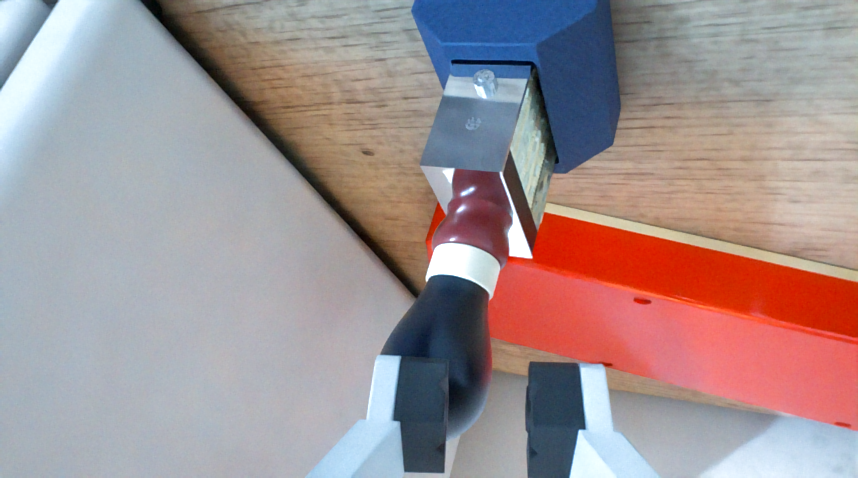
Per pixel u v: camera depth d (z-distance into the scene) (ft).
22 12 0.816
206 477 0.950
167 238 0.870
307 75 0.911
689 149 0.823
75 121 0.753
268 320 1.041
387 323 1.333
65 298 0.755
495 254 0.620
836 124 0.721
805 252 0.942
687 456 1.608
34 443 0.734
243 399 1.004
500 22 0.633
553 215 1.006
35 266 0.724
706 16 0.649
